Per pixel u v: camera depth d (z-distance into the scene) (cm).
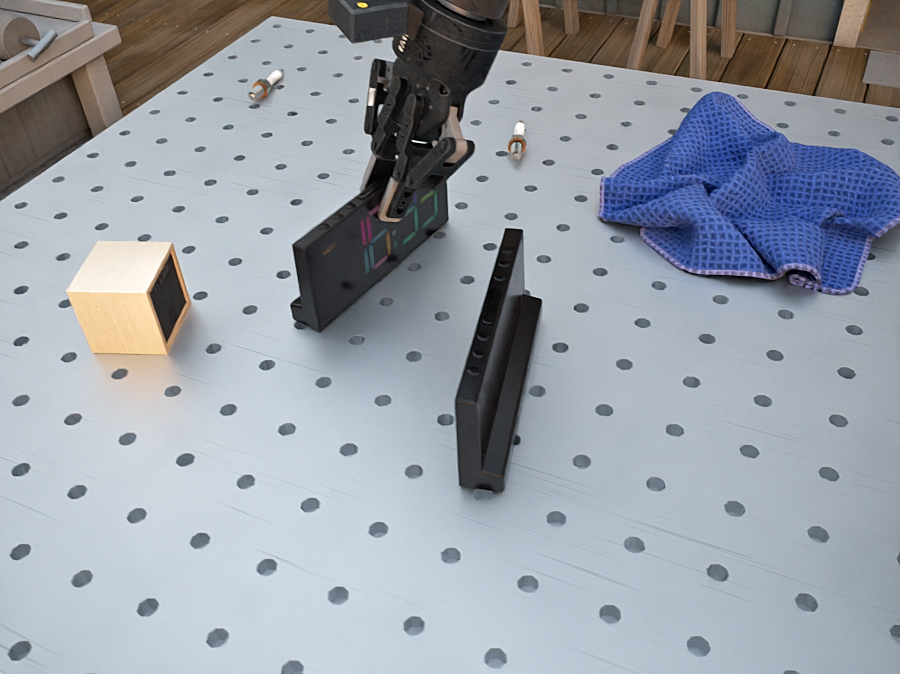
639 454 59.4
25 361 69.1
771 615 50.1
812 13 298.2
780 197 80.3
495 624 50.4
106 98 119.2
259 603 52.1
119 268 67.1
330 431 62.1
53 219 84.1
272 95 101.7
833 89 275.4
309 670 48.8
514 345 64.8
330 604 51.8
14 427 63.8
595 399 63.4
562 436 60.8
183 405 64.7
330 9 60.1
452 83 62.9
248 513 57.1
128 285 65.5
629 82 100.3
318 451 60.8
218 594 52.7
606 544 54.1
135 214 84.1
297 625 50.9
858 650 48.4
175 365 68.0
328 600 52.0
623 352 66.9
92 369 68.0
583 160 88.1
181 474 59.8
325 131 94.8
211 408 64.3
